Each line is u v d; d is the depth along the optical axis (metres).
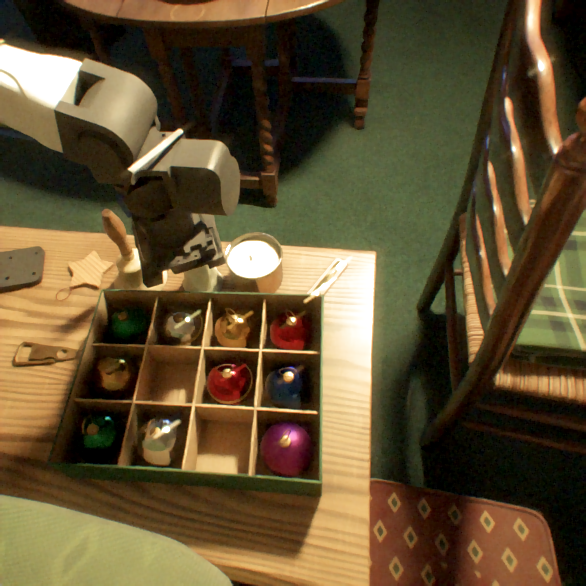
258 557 0.572
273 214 1.760
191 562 0.355
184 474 0.569
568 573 1.141
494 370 0.853
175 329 0.668
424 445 1.273
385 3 2.325
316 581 0.554
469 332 0.966
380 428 1.329
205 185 0.471
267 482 0.560
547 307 0.910
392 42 2.177
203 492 0.613
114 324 0.684
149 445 0.590
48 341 0.752
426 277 1.552
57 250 0.845
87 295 0.788
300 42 2.262
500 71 0.836
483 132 0.935
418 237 1.635
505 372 0.907
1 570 0.315
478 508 0.955
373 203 1.732
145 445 0.592
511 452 1.269
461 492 1.234
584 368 0.881
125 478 0.619
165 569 0.342
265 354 0.646
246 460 0.622
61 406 0.695
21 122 0.452
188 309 0.688
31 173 2.017
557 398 0.896
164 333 0.677
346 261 0.760
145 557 0.344
